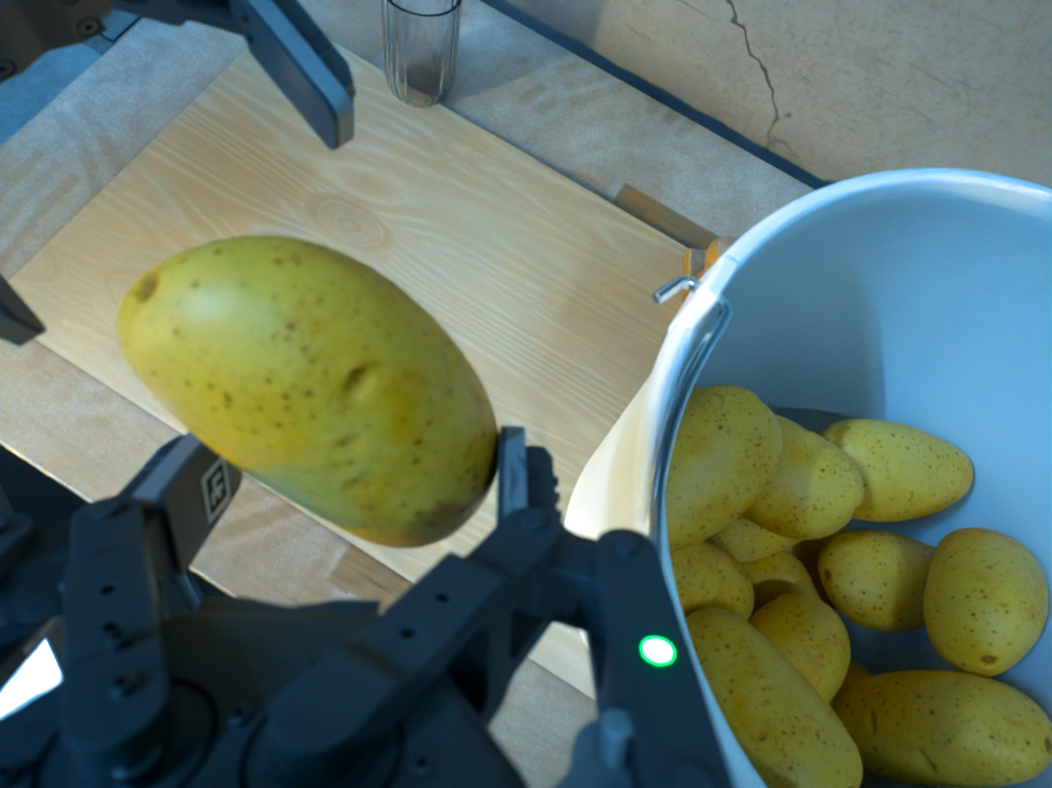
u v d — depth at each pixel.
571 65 0.652
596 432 0.534
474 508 0.173
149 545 0.138
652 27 0.612
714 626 0.340
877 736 0.349
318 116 0.176
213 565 0.475
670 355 0.247
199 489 0.156
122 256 0.537
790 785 0.287
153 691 0.088
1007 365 0.381
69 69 1.576
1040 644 0.383
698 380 0.497
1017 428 0.397
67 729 0.083
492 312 0.557
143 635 0.099
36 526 0.964
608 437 0.406
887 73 0.533
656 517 0.222
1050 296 0.337
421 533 0.165
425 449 0.146
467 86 0.630
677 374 0.245
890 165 0.599
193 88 0.596
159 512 0.141
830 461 0.373
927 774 0.330
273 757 0.088
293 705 0.087
